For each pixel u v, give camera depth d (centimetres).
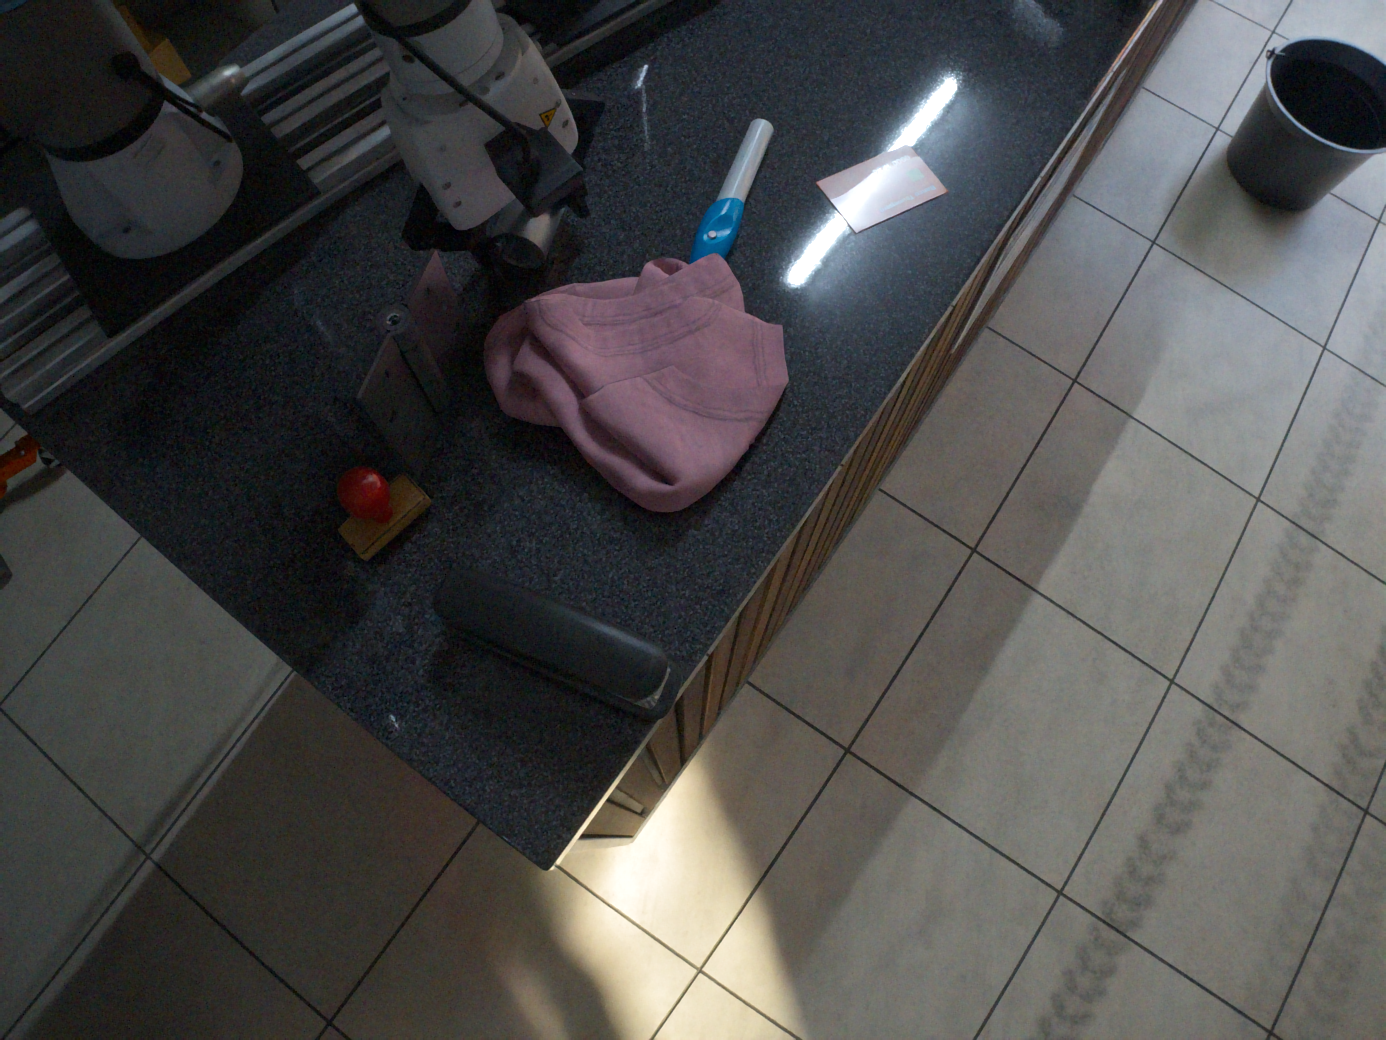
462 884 134.9
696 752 129.7
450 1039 127.2
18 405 59.4
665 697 52.5
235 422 59.0
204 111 58.2
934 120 68.0
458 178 50.4
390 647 54.1
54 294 59.7
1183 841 137.2
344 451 58.3
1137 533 154.5
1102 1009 129.0
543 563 55.9
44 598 148.8
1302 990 129.5
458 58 42.8
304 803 138.4
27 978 128.3
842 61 69.9
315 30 67.2
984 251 63.9
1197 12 198.7
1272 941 131.9
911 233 64.2
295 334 61.2
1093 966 131.1
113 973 128.9
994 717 144.0
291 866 135.1
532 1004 129.2
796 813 139.0
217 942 130.9
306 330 61.3
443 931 132.5
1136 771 141.0
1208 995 129.4
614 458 55.8
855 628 148.7
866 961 131.7
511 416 58.4
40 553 151.5
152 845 135.5
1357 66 167.1
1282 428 161.7
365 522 55.0
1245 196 180.1
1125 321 168.8
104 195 54.9
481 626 49.6
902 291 62.6
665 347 58.0
